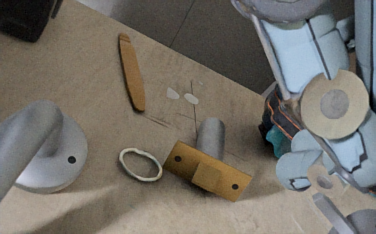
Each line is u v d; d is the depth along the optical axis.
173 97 0.424
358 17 0.127
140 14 1.261
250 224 0.333
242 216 0.336
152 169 0.330
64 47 0.405
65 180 0.265
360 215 0.340
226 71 1.311
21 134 0.217
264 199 0.365
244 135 0.431
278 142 0.403
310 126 0.125
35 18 0.374
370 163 0.129
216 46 1.280
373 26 0.124
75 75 0.378
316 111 0.124
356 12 0.128
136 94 0.391
